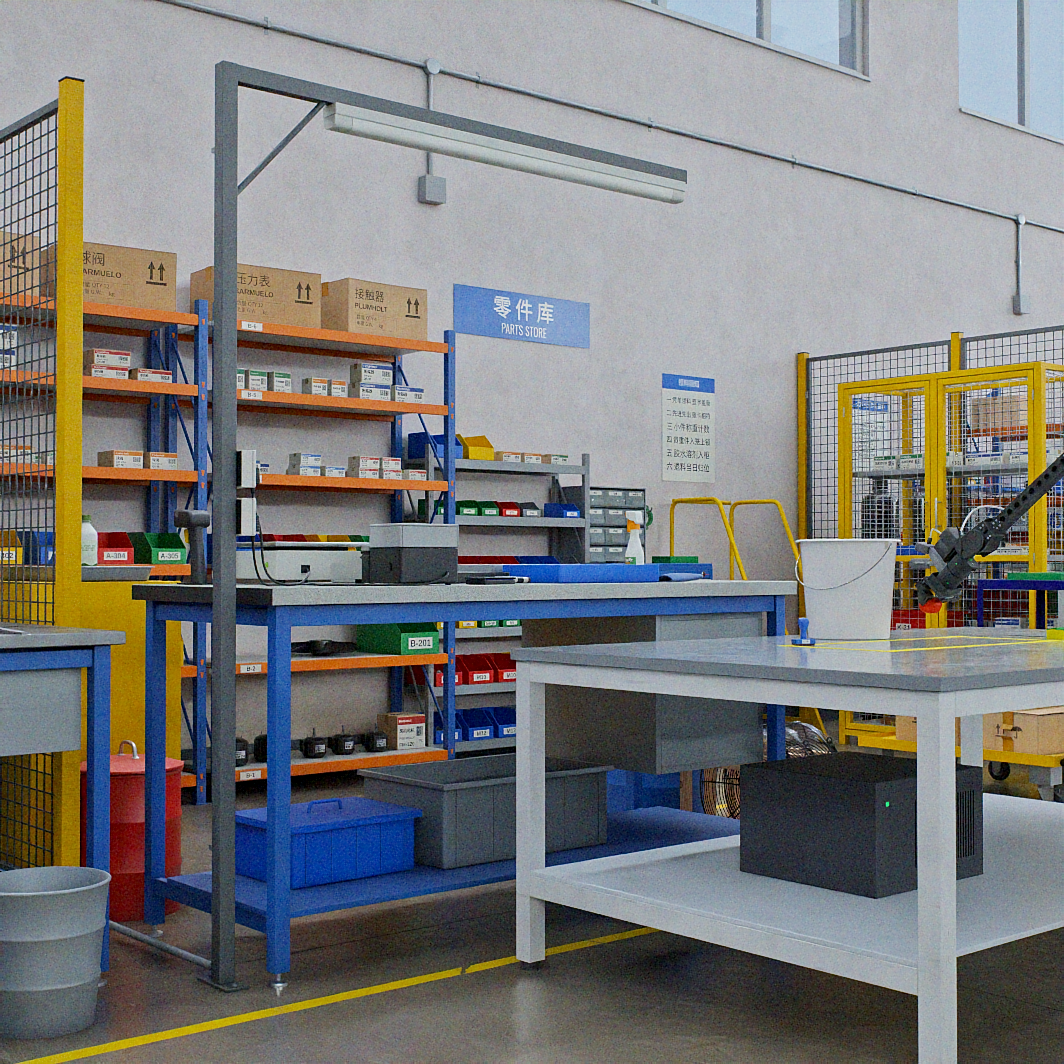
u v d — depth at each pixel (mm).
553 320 7930
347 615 3599
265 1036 3100
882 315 9731
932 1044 2742
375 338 6638
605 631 4474
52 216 6201
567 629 4600
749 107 8943
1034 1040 3073
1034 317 10866
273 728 3469
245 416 6759
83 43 6298
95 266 5869
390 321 6746
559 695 4624
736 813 5158
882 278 9737
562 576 4084
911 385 7774
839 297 9454
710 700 4455
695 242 8631
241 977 3540
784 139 9141
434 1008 3294
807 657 3293
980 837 3537
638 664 3310
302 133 6971
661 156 8466
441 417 7457
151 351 6400
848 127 9537
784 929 3013
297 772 6353
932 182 10100
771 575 9006
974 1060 2950
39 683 3432
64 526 3923
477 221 7620
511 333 7746
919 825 2769
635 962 3672
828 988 3448
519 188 7800
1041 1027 3159
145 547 5991
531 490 7821
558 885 3515
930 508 7684
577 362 8039
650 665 3282
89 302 5796
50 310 5892
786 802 3474
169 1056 2975
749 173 8934
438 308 7456
